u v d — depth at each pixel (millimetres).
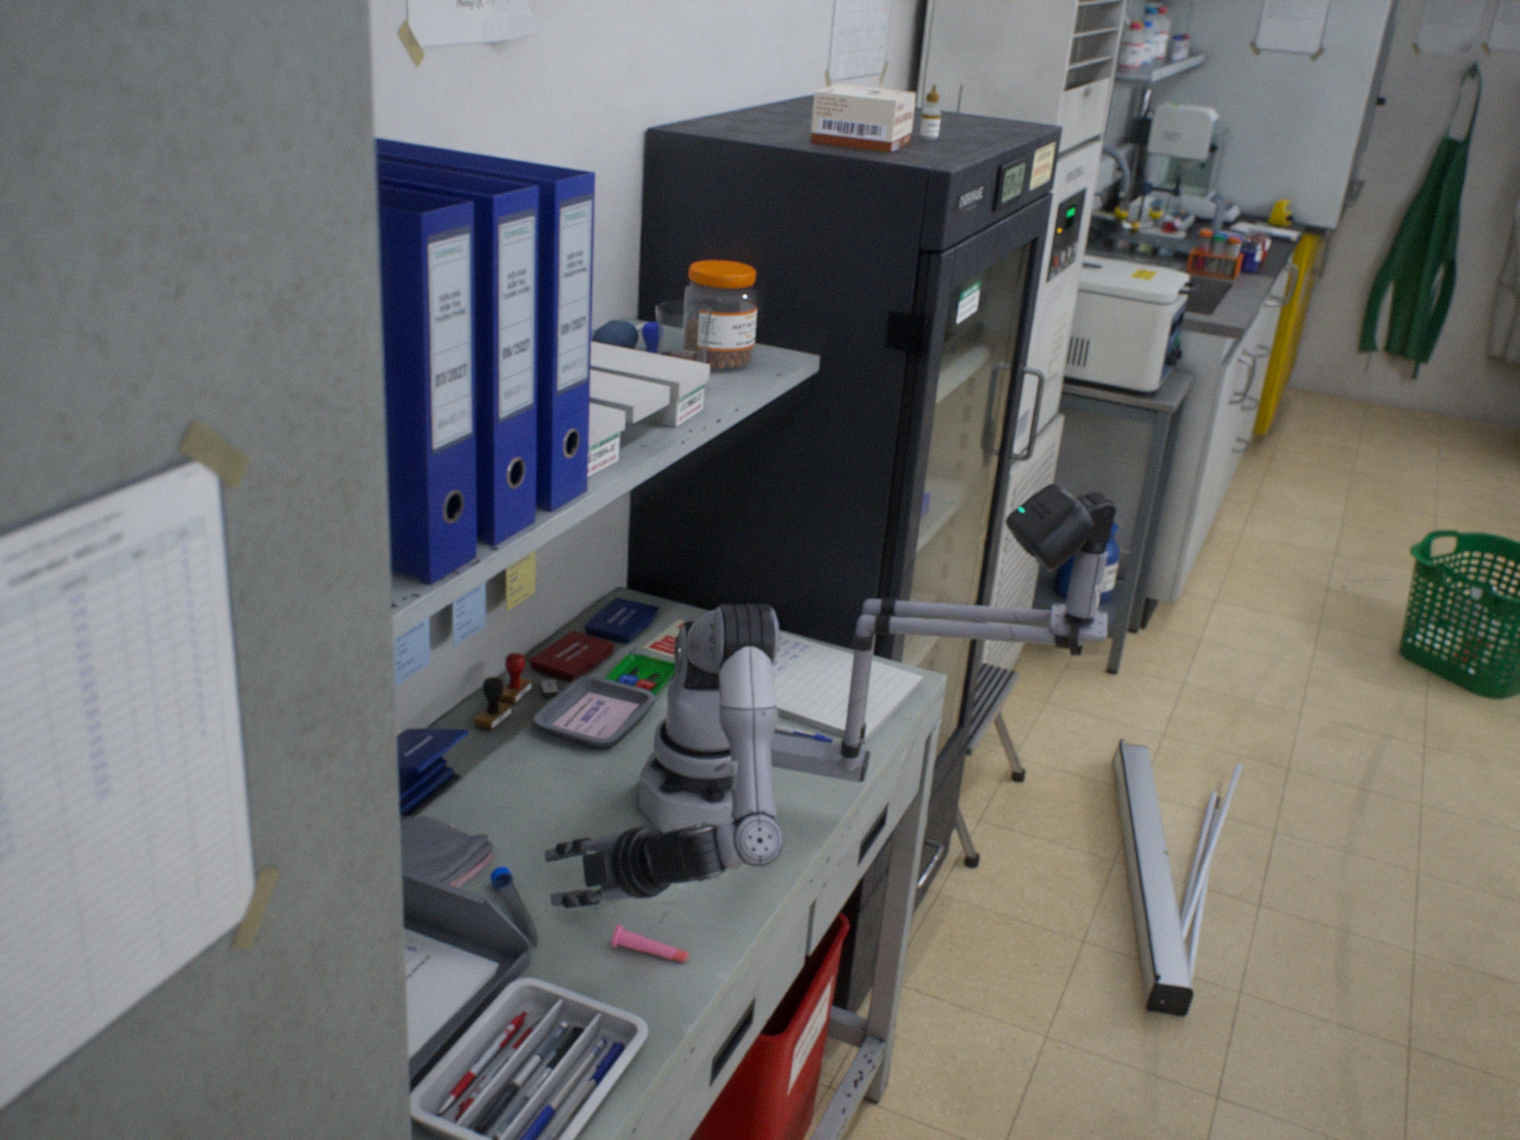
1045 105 2871
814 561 2154
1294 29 4975
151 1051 829
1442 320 6133
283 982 932
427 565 1236
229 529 786
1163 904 2845
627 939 1487
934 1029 2571
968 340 2558
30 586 671
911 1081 2451
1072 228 3218
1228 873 3068
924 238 1908
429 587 1240
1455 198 5956
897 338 1971
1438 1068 2575
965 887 2956
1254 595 4393
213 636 793
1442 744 3643
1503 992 2779
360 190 819
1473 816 3346
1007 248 2221
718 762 1653
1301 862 3125
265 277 766
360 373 858
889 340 1977
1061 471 4051
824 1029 2241
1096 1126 2390
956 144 2092
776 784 1800
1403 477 5495
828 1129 2158
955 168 1887
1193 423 3851
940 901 2907
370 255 841
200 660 788
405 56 1518
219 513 775
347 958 995
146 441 717
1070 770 3398
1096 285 3517
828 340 2017
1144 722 3632
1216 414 3820
